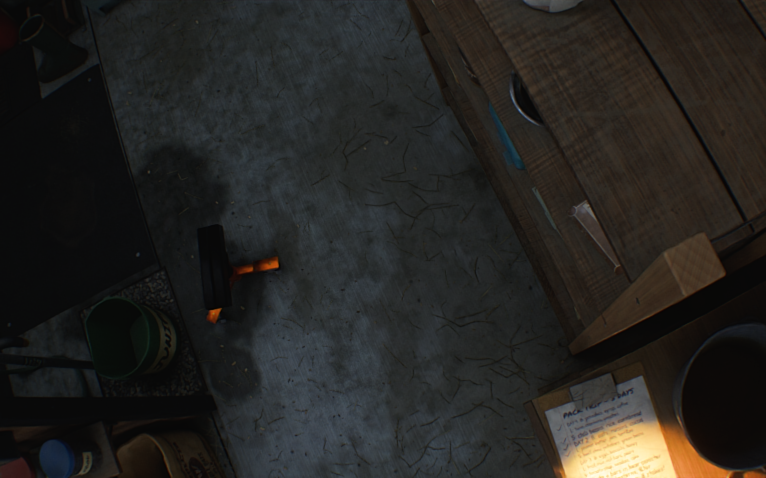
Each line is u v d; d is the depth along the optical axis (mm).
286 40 2729
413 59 2572
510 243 2332
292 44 2718
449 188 2429
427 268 2387
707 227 634
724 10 673
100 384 2601
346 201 2514
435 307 2351
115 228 2729
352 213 2498
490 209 2377
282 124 2648
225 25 2823
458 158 2445
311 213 2538
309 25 2719
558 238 1375
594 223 984
